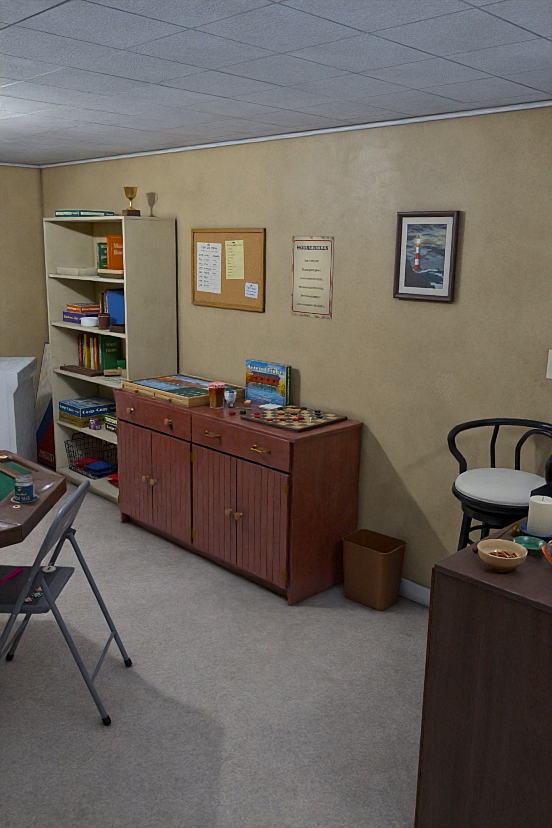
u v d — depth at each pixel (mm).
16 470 2971
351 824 2162
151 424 4028
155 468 4061
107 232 4928
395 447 3488
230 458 3584
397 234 3274
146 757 2427
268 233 3884
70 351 5094
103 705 2695
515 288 2942
